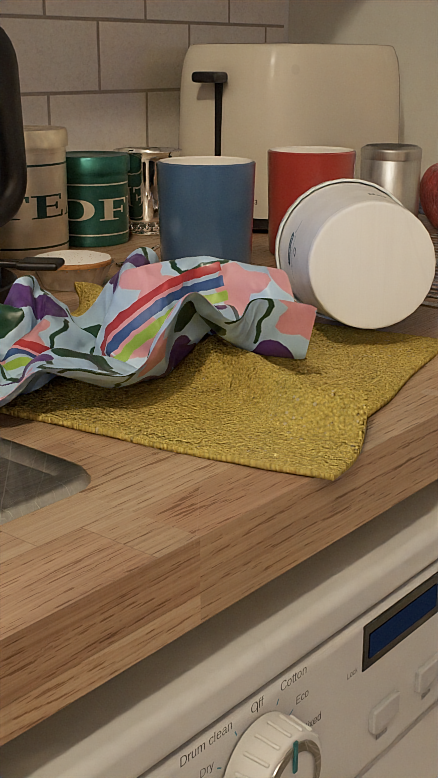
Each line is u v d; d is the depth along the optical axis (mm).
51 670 358
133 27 1176
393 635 548
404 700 577
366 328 649
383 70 1174
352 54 1125
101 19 1137
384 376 602
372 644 531
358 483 499
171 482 461
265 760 441
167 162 882
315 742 464
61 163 937
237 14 1308
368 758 556
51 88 1102
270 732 451
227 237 848
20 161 826
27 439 512
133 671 436
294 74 1061
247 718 454
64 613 357
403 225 635
